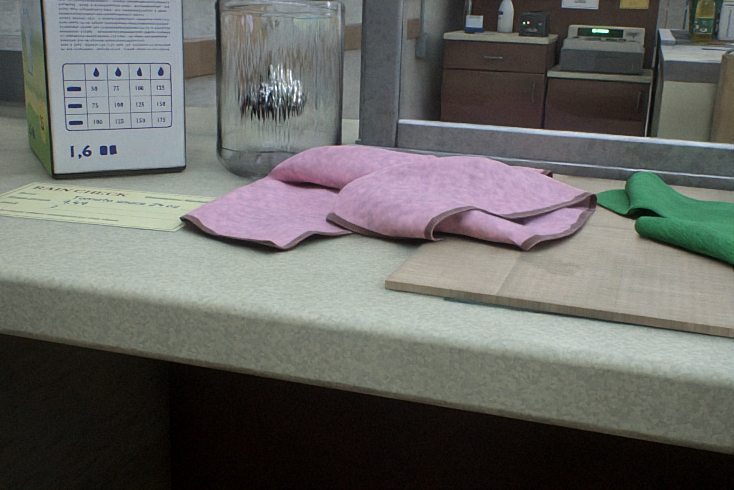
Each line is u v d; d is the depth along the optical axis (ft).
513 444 2.980
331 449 3.194
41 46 1.954
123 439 3.050
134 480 3.155
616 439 2.869
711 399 1.120
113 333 1.364
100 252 1.506
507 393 1.199
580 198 1.813
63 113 1.989
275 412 3.223
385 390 1.252
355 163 1.900
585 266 1.473
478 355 1.197
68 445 2.736
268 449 3.274
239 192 1.789
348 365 1.259
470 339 1.202
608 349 1.171
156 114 2.081
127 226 1.665
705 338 1.221
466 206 1.586
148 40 2.028
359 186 1.718
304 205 1.819
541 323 1.255
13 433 2.471
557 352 1.170
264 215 1.726
